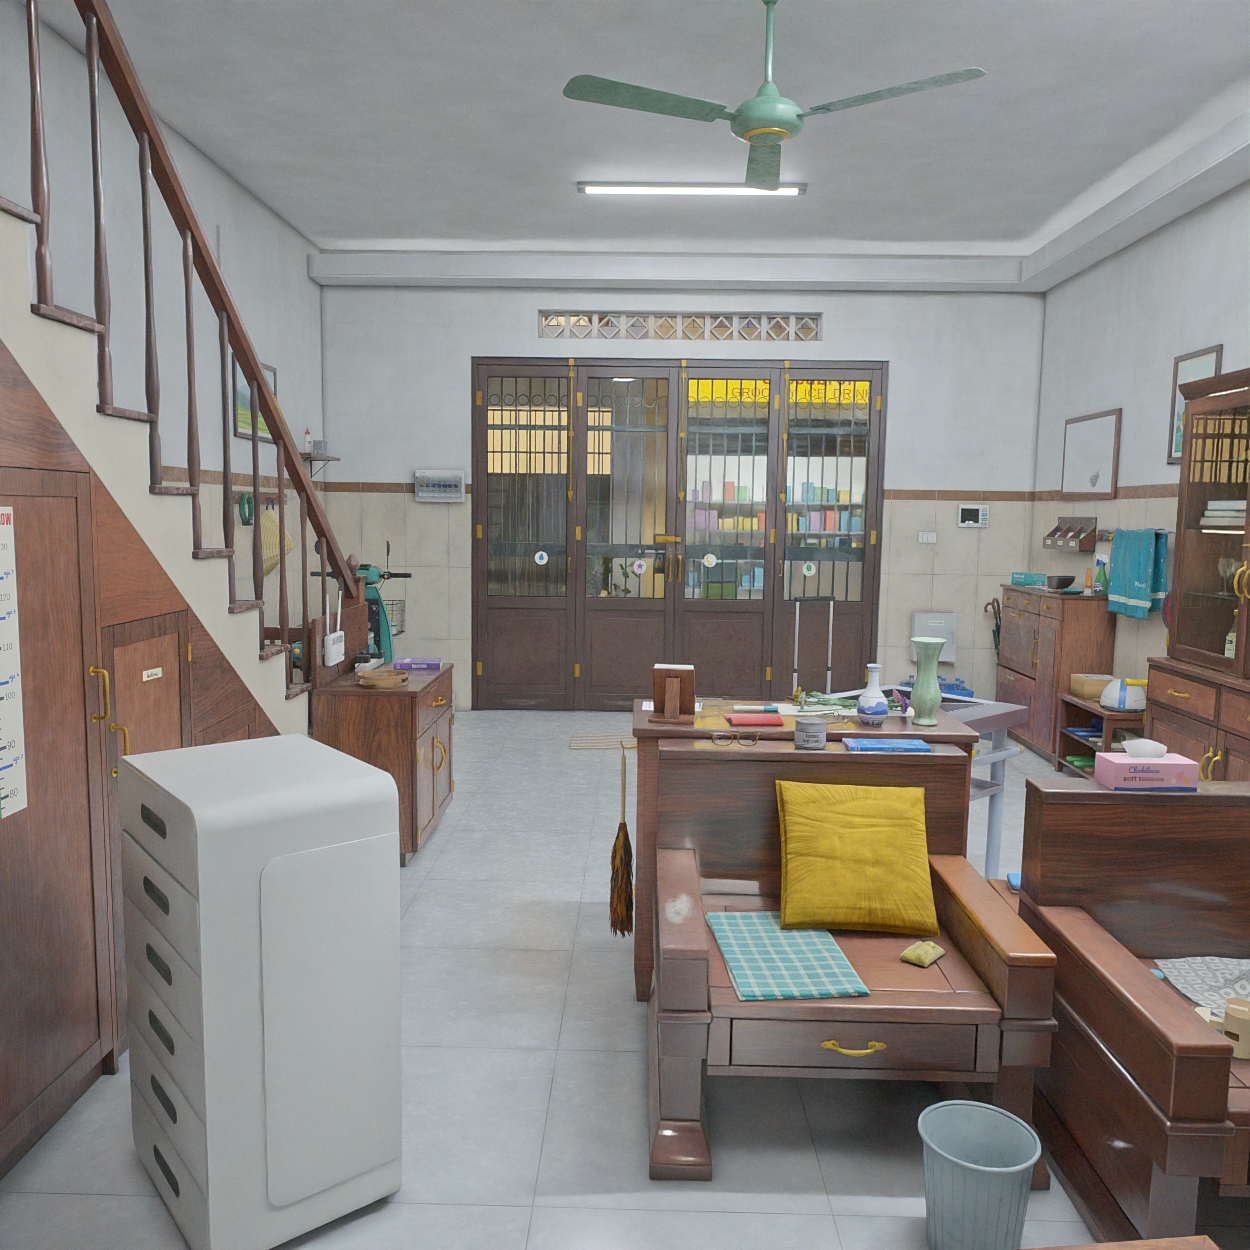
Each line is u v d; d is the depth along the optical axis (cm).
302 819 182.7
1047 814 229.1
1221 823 228.5
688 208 574.0
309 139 475.1
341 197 562.8
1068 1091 214.9
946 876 249.4
